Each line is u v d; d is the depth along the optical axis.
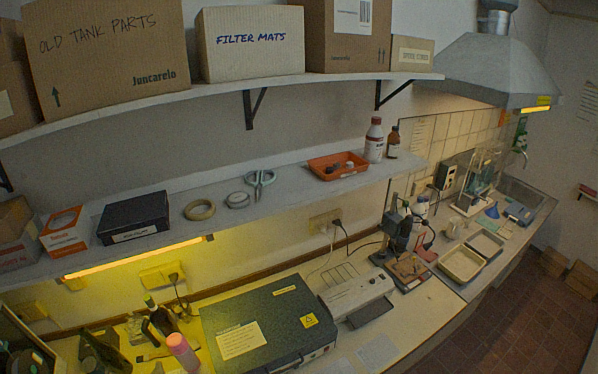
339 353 0.853
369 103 1.017
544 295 1.789
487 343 1.542
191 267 0.980
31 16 0.273
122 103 0.426
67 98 0.377
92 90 0.396
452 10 0.983
